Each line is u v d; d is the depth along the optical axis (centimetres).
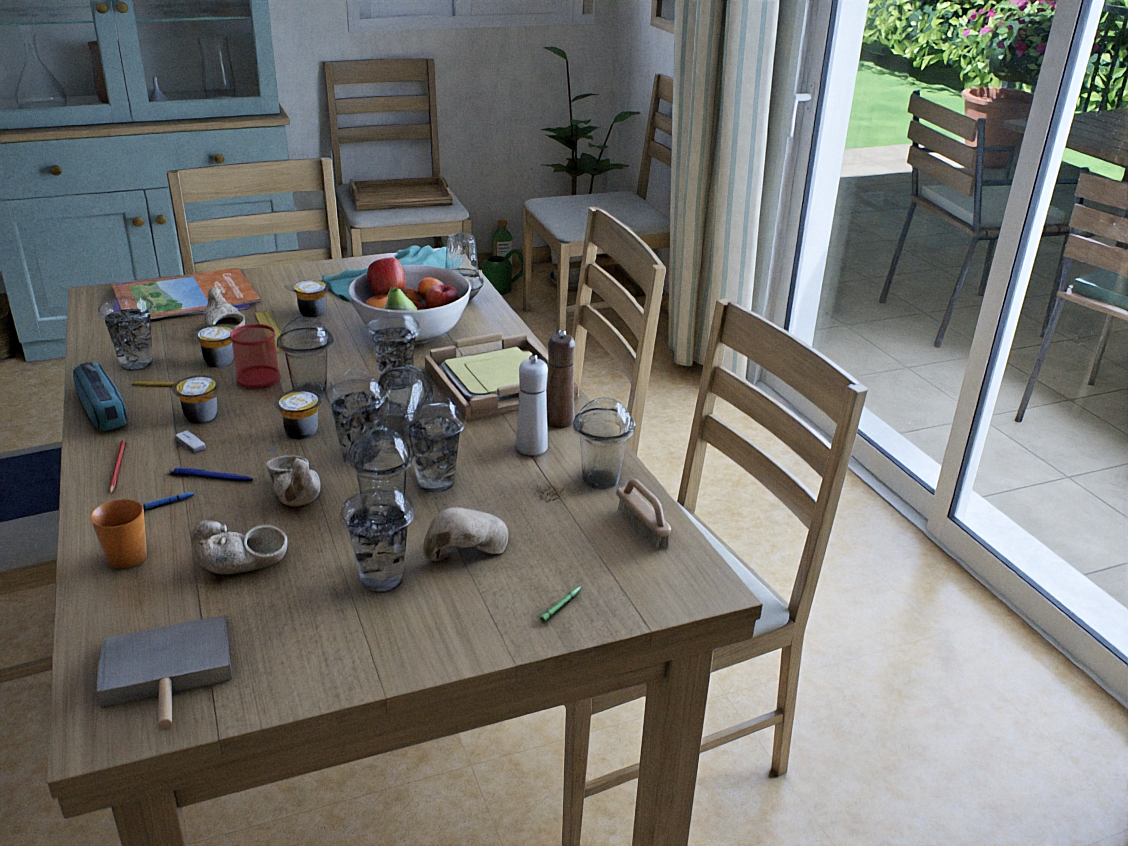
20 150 329.3
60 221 344.3
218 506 162.5
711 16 309.8
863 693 236.2
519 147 434.1
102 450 175.7
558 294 372.1
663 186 406.8
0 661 236.8
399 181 399.6
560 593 146.5
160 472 170.4
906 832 203.5
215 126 346.2
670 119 383.0
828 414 179.2
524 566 151.6
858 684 238.7
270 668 131.9
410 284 225.2
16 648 240.6
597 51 426.7
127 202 348.5
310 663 132.9
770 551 281.9
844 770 216.6
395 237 375.0
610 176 452.3
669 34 382.7
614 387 361.9
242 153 354.6
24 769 210.4
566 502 166.3
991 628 257.0
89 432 180.6
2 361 365.0
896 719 229.5
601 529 160.2
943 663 245.6
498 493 168.0
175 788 123.0
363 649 135.5
